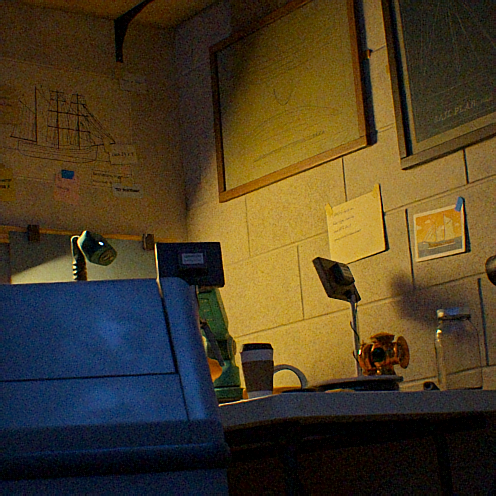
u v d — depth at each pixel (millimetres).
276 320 3351
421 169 2950
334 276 2941
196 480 1403
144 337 1521
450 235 2856
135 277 3539
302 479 3224
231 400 3178
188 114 3745
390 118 3045
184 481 1400
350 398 2350
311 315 3237
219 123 3588
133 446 1398
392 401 2411
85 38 3637
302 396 2283
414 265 2949
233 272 3517
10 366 1458
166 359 1493
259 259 3426
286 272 3329
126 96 3680
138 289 1594
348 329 3121
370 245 3067
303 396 2285
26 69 3496
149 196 3658
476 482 2748
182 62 3789
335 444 2984
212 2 3635
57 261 3402
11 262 3318
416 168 2964
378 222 3051
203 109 3684
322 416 2303
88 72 3618
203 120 3681
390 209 3027
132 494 1386
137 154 3663
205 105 3677
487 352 2753
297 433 2336
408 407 2433
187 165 3732
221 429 1431
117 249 3524
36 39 3536
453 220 2854
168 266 2671
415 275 2945
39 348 1488
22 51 3501
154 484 1393
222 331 3178
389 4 3049
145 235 3575
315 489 3181
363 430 2524
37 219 3422
